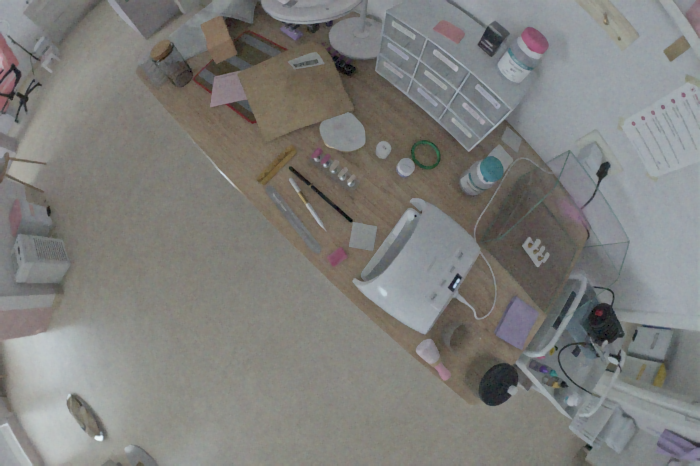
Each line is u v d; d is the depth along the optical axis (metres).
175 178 1.353
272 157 0.568
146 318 1.261
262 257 1.301
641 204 0.346
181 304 1.273
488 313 0.524
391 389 1.222
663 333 0.886
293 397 1.218
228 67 0.597
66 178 1.373
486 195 0.557
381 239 0.547
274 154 0.569
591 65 0.276
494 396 0.422
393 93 0.586
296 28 0.579
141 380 1.213
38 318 1.099
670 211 0.267
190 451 1.159
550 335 0.583
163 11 1.408
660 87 0.167
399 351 1.246
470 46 0.386
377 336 1.256
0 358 1.145
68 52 1.580
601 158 0.367
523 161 0.567
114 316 1.259
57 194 1.359
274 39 0.610
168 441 1.163
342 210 0.554
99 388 1.192
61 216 1.337
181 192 1.343
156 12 1.362
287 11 0.271
